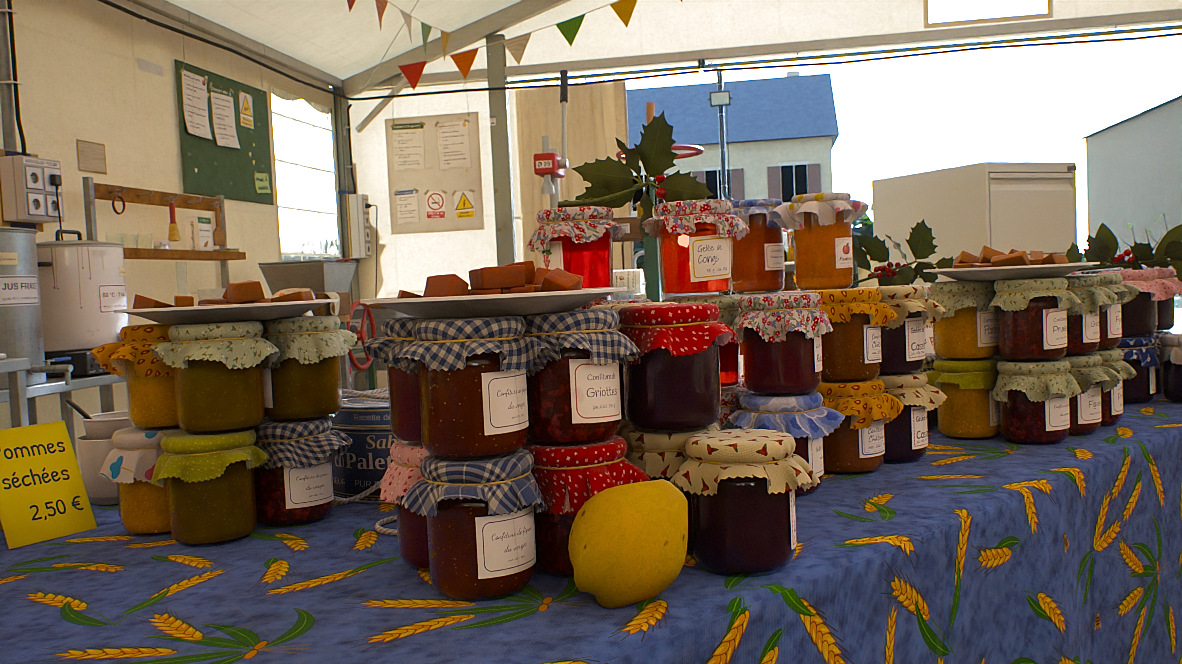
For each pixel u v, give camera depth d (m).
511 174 6.361
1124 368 1.144
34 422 3.651
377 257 6.560
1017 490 0.855
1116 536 1.000
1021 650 0.855
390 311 5.452
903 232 4.089
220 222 4.685
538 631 0.564
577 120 6.248
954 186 3.821
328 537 0.803
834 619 0.664
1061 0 5.759
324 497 0.857
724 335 0.694
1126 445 1.034
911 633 0.740
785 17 6.029
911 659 0.741
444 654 0.536
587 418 0.651
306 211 6.002
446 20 6.123
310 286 4.988
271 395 0.841
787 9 6.024
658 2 6.152
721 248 0.902
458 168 6.411
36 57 3.818
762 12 6.051
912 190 4.026
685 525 0.597
